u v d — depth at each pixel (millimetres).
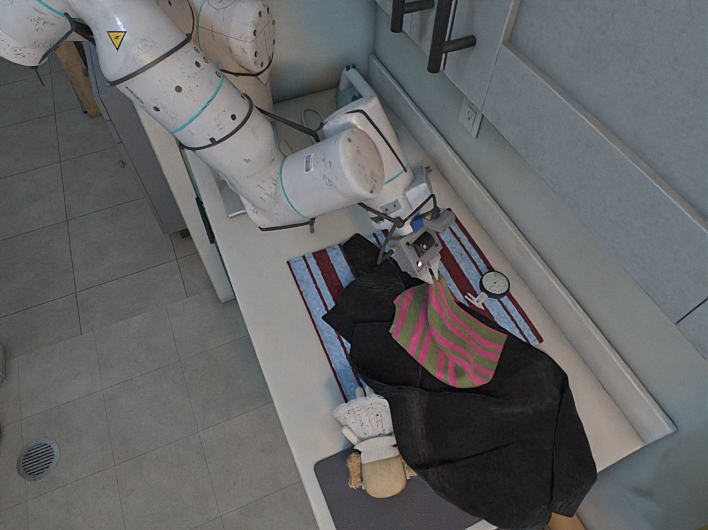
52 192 2350
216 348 1879
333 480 775
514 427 824
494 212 1017
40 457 1632
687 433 737
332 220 1093
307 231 1074
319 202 653
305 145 1237
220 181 1147
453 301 905
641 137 299
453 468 775
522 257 975
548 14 334
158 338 1901
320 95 1358
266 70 890
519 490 760
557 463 784
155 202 1958
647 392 783
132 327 1928
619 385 826
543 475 779
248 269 1014
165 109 552
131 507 1550
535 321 948
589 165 338
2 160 2481
